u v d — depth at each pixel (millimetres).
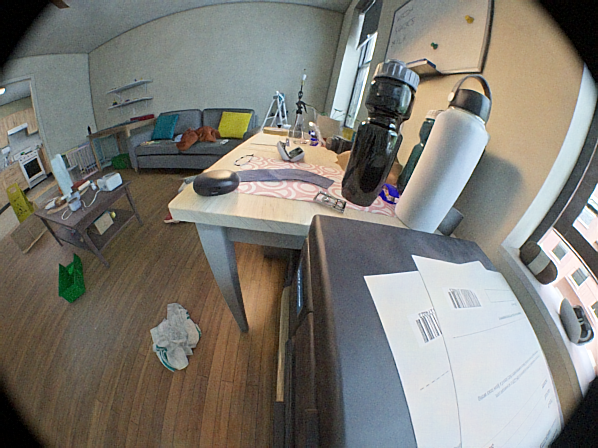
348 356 63
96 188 689
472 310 83
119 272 711
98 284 591
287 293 254
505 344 52
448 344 64
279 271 1009
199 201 207
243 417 389
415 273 110
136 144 1478
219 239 259
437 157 173
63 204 486
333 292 91
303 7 993
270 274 980
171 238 1035
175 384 416
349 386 52
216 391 450
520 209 125
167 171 1894
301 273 158
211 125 1885
